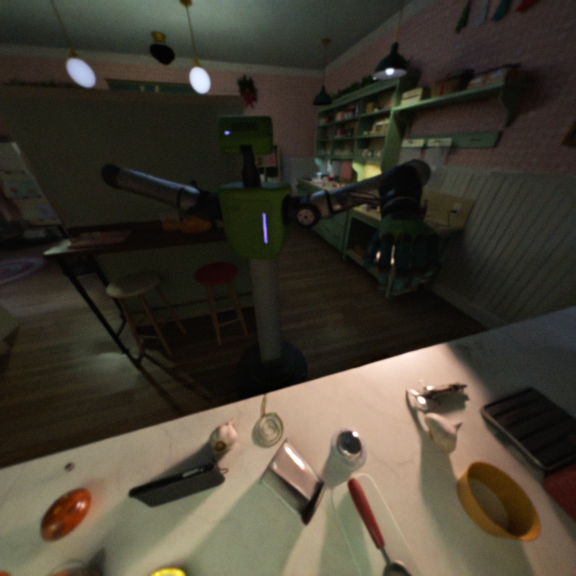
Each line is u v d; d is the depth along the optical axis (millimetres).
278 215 790
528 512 328
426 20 2026
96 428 1265
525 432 440
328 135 4086
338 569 310
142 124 1237
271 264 991
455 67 1858
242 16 2268
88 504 354
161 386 1487
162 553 324
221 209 831
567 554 320
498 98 1463
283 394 532
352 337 1856
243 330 1940
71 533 342
